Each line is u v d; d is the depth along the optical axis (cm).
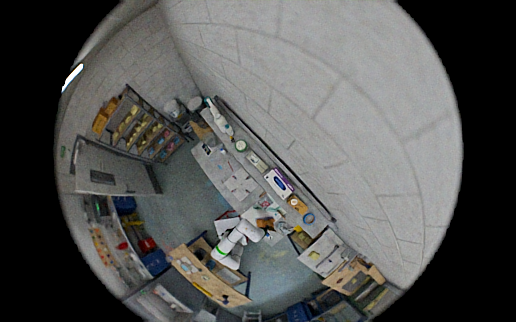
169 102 166.7
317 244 113.6
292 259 177.5
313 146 48.2
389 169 19.7
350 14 6.1
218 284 97.5
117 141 98.4
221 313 96.0
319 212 85.9
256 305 129.1
